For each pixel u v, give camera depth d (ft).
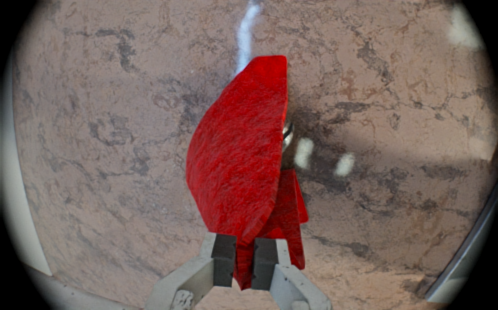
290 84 0.731
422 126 0.649
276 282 0.246
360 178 0.750
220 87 0.794
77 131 1.055
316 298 0.195
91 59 0.913
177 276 0.210
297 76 0.718
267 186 0.411
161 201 1.008
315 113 0.734
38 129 1.175
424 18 0.557
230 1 0.703
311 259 0.887
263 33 0.708
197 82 0.811
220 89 0.796
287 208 0.552
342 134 0.729
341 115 0.714
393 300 0.843
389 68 0.634
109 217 1.159
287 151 0.793
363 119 0.698
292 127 0.630
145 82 0.867
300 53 0.696
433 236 0.724
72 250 1.447
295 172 0.806
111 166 1.042
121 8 0.809
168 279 0.203
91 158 1.072
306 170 0.793
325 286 0.909
